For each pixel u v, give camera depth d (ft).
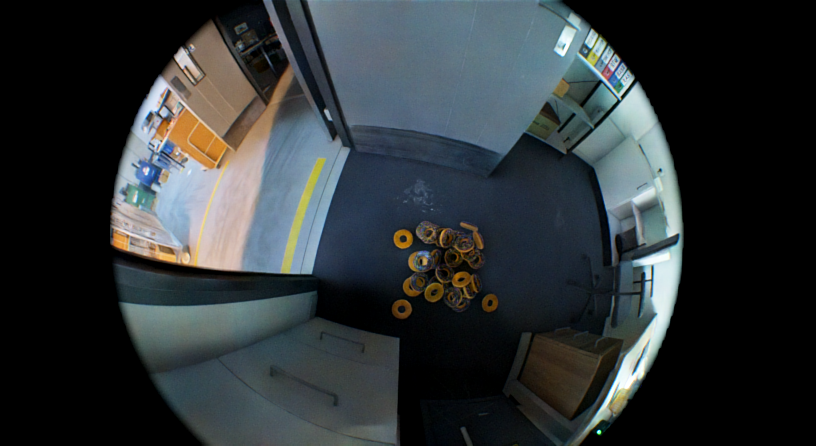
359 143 3.156
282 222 3.182
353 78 1.658
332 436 0.457
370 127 2.654
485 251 2.937
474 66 1.167
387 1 0.514
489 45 0.820
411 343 2.604
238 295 1.081
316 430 0.465
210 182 3.723
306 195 3.302
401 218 3.121
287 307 1.937
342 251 3.009
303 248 3.040
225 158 3.928
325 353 1.499
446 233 2.693
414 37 0.978
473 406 1.346
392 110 2.200
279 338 1.430
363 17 0.728
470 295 2.519
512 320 2.599
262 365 0.861
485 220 3.074
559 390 1.029
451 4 0.454
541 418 0.843
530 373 1.911
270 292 1.572
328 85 1.870
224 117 2.751
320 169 3.443
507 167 3.364
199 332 0.553
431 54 1.170
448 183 3.269
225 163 3.853
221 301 0.864
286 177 3.450
